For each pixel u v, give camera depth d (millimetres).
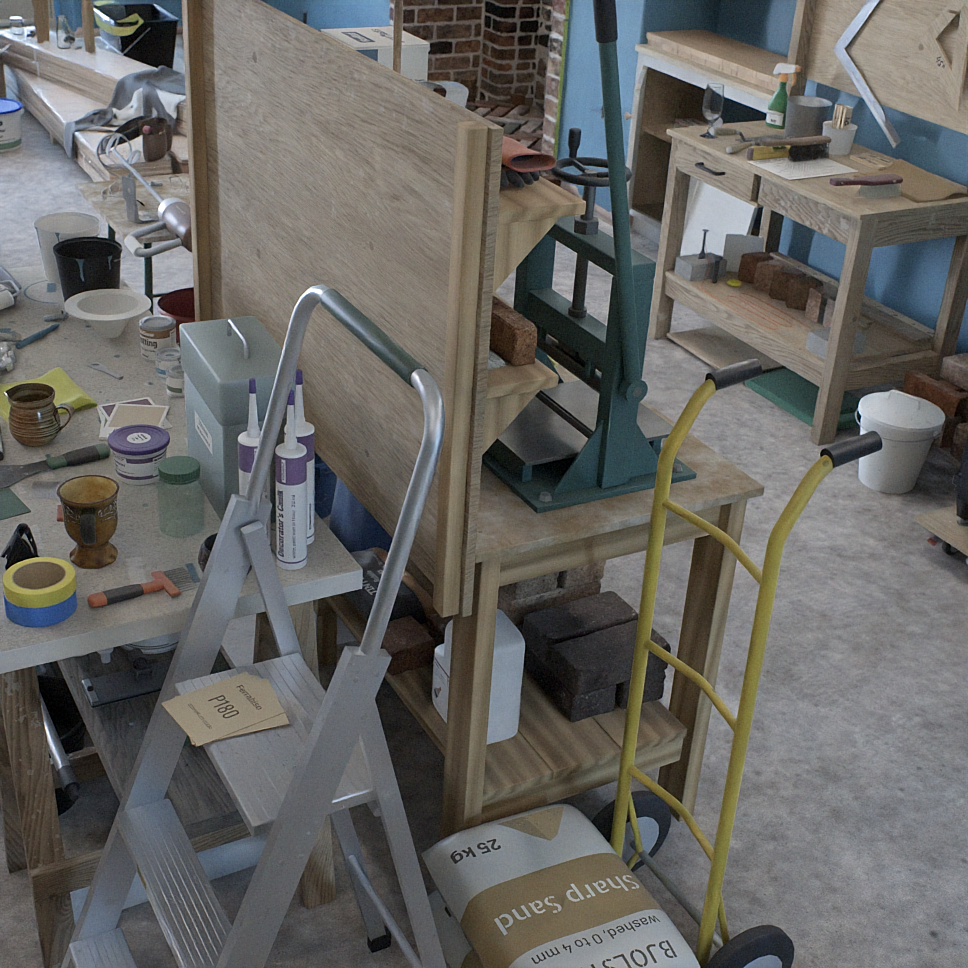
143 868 2064
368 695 1743
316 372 2733
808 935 2667
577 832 2535
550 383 2199
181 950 1932
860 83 4751
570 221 2468
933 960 2631
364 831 2842
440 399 1623
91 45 7224
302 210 2640
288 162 2659
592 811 2936
